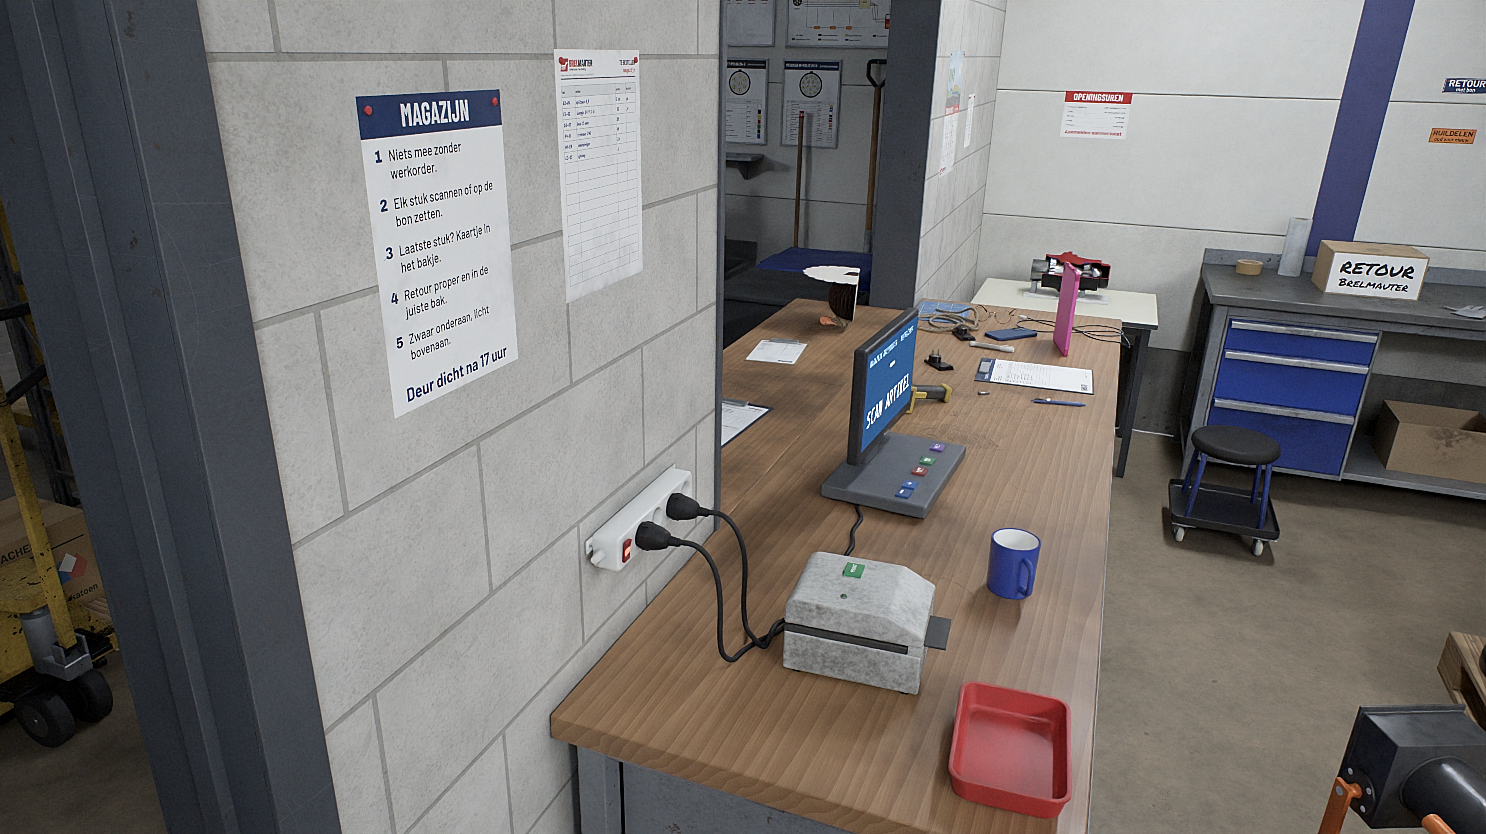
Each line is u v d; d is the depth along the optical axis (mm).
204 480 724
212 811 856
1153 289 4621
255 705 800
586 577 1343
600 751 1284
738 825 1336
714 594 1593
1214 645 3109
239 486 749
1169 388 4748
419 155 890
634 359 1379
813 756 1231
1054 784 1184
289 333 780
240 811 864
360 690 930
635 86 1255
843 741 1259
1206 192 4394
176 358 689
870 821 1146
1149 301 4415
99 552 810
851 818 1156
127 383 705
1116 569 3558
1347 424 3896
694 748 1241
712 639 1471
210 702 822
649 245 1368
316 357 811
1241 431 3729
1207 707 2811
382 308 875
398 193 872
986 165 4659
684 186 1448
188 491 736
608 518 1379
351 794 941
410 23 854
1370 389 4411
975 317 3249
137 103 625
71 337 727
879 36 4706
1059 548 1761
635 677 1379
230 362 723
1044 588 1628
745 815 1324
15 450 2278
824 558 1453
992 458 2148
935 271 3728
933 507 1911
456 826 1127
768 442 2214
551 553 1239
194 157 669
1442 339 4235
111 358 695
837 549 1743
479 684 1127
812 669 1377
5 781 2452
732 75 5054
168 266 663
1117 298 4460
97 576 2988
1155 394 4784
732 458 2123
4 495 3980
